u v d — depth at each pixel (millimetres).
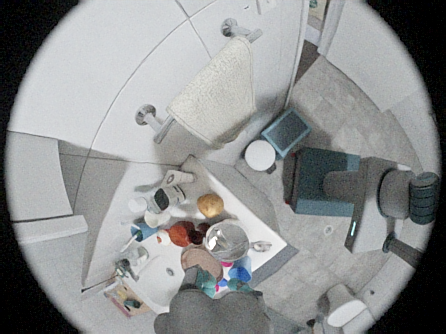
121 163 294
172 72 236
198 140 517
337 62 1008
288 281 1143
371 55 558
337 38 737
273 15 255
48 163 93
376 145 963
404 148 805
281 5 229
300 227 1166
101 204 309
